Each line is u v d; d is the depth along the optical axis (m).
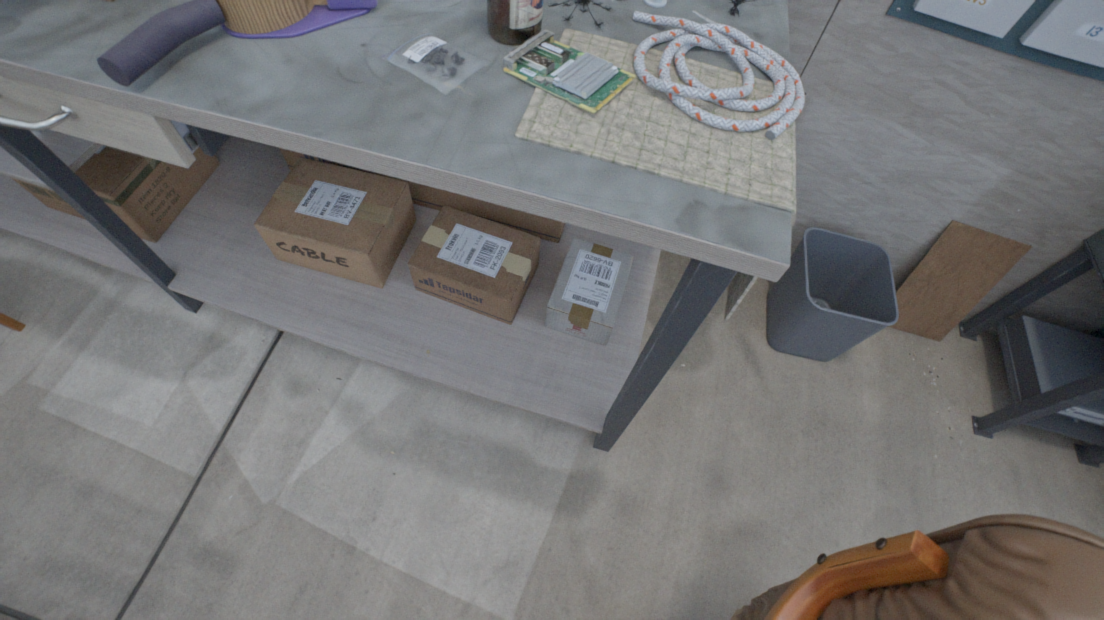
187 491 1.056
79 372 1.166
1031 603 0.324
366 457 1.144
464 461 1.163
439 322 1.184
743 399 1.301
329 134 0.455
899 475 1.217
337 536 1.046
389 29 0.549
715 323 1.414
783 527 1.134
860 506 1.170
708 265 0.517
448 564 1.041
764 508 1.156
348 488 1.103
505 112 0.487
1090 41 0.762
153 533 1.000
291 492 1.083
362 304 1.190
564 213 0.448
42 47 0.497
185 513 1.029
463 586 1.020
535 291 1.250
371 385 1.237
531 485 1.148
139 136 0.573
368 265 1.130
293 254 1.182
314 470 1.115
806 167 1.203
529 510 1.118
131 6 0.549
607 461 1.192
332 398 1.209
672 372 1.326
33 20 0.521
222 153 1.403
